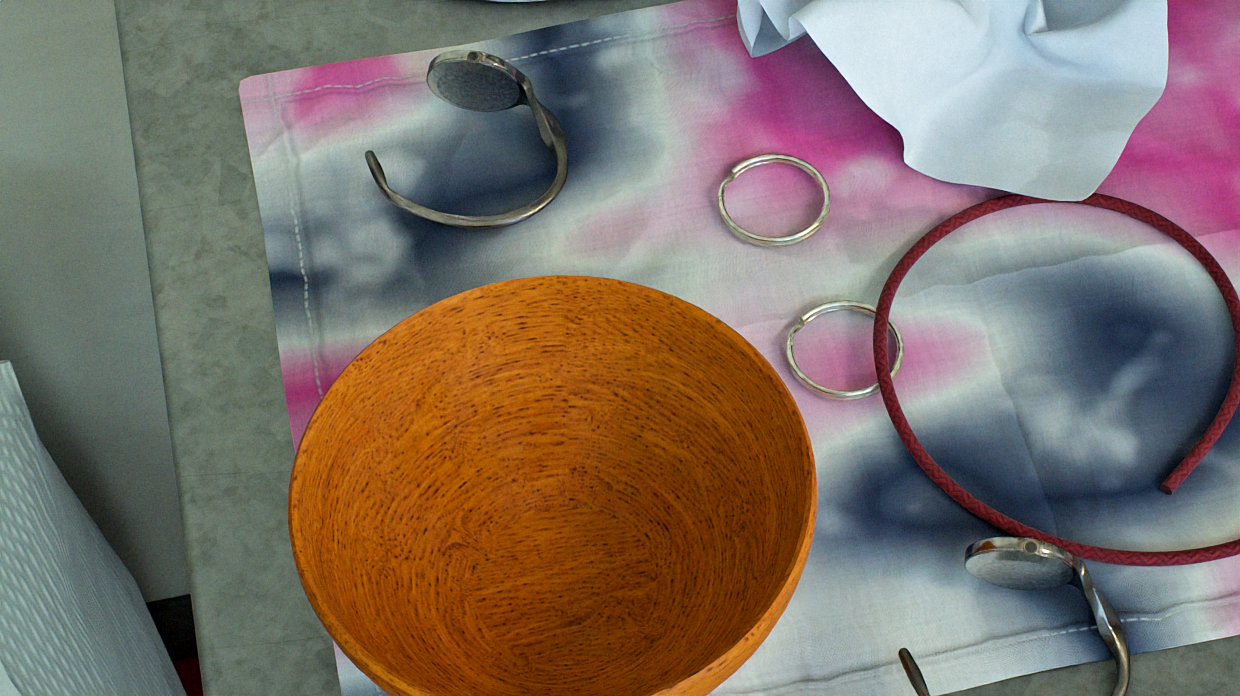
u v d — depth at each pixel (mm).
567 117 737
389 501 638
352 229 717
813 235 709
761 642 588
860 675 632
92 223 1226
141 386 1335
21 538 1117
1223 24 746
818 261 702
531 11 761
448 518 646
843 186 718
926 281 698
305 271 709
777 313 694
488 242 712
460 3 764
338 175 728
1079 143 715
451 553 643
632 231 713
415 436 644
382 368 632
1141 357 682
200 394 689
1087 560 648
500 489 652
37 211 1211
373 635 610
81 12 1115
